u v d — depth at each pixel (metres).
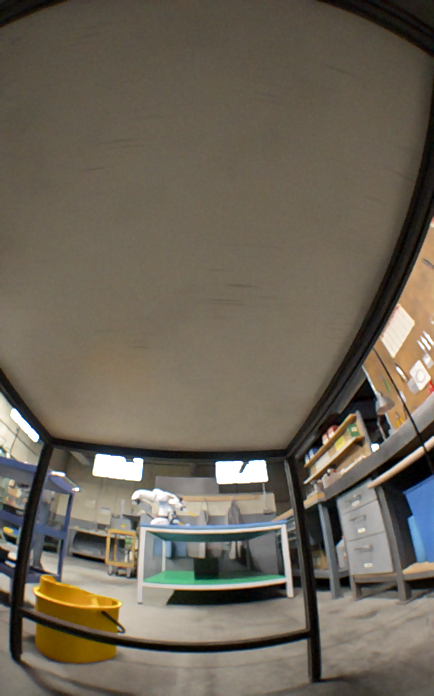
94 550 4.945
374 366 2.326
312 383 0.560
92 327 0.436
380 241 0.328
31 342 0.457
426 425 0.758
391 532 0.831
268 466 7.332
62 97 0.183
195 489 4.145
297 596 1.341
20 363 0.501
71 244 0.328
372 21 0.089
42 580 0.466
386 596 0.700
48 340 0.455
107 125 0.221
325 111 0.209
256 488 6.779
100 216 0.305
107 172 0.264
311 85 0.186
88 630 0.313
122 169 0.264
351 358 0.474
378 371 2.252
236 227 0.325
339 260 0.355
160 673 0.299
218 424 0.670
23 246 0.319
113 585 1.885
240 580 1.564
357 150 0.239
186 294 0.397
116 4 0.096
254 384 0.553
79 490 1.313
